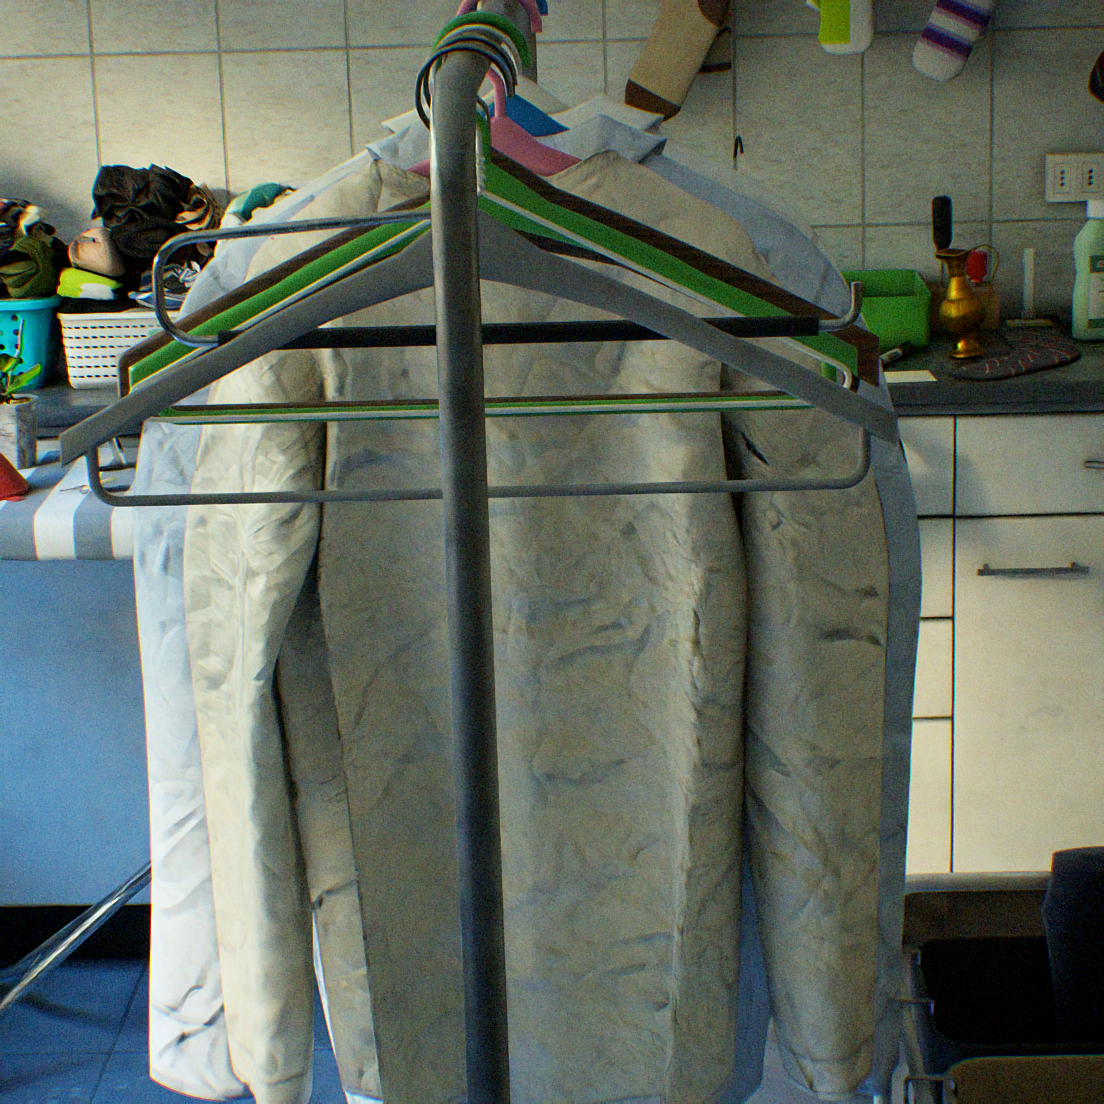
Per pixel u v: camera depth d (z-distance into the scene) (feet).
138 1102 12.536
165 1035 6.745
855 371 5.091
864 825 6.132
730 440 5.902
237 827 6.262
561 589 5.937
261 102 14.446
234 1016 6.440
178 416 5.141
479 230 4.460
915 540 6.495
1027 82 14.337
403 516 5.959
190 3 14.323
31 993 13.746
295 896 6.125
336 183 6.293
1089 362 13.400
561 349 5.809
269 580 5.857
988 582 13.293
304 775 6.061
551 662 5.968
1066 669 13.396
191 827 6.566
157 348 5.297
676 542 5.863
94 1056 13.020
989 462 13.142
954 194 14.493
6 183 14.582
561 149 6.230
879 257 14.585
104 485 12.292
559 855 6.089
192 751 6.515
